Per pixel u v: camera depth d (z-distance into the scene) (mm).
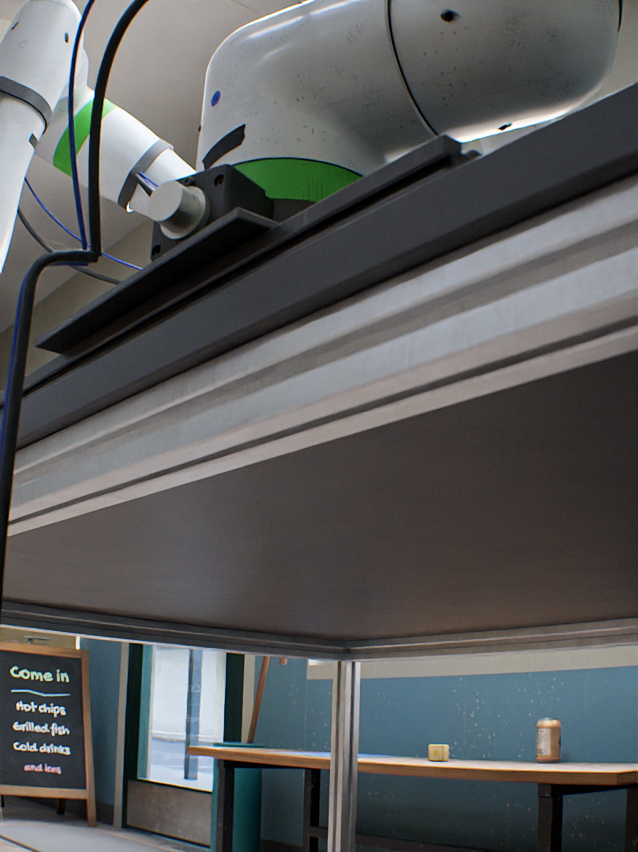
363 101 632
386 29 607
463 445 678
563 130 350
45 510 735
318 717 3476
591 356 383
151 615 1880
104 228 5515
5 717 4373
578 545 1030
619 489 786
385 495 830
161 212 577
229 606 1668
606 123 334
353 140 654
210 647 2045
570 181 345
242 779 3466
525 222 371
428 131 639
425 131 639
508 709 2816
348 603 1566
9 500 531
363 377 429
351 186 466
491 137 1121
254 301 490
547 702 2711
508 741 2790
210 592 1495
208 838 3868
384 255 418
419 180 436
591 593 1397
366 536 1010
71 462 670
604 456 693
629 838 2282
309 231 493
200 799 3963
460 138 659
